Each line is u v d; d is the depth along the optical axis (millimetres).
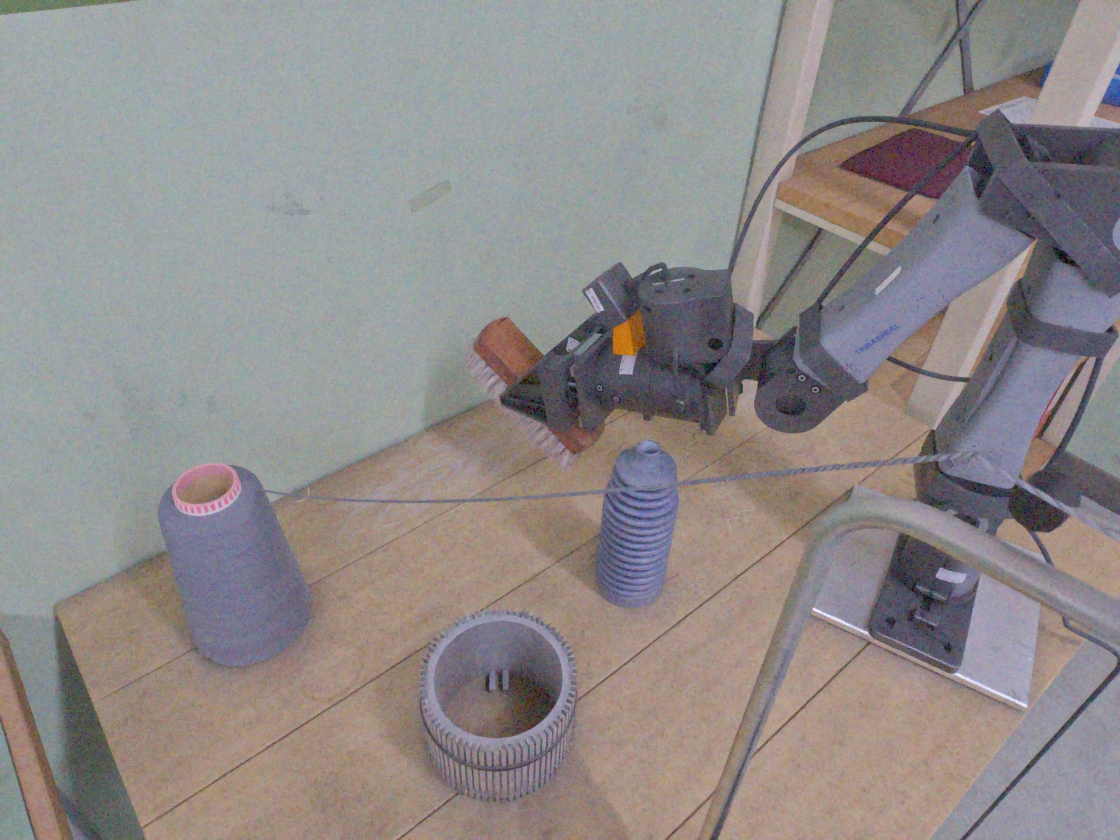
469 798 567
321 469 814
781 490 823
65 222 538
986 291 849
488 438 870
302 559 729
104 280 574
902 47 1126
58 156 515
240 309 658
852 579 720
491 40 680
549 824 555
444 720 532
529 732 528
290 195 634
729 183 1023
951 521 189
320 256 681
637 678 646
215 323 650
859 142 1126
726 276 604
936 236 508
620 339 664
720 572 735
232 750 588
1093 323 508
